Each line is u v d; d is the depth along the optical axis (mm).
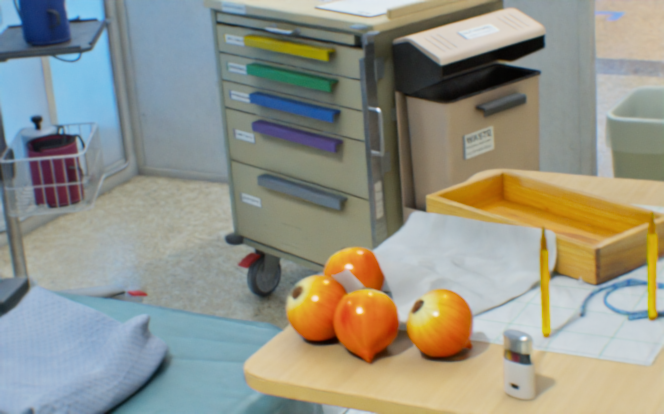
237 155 3854
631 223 1803
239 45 3701
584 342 1547
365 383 1495
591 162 4320
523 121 3444
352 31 3319
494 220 1801
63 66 4765
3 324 2147
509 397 1439
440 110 3270
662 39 6598
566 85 4278
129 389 1966
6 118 4532
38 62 4647
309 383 1505
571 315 1618
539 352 1534
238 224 3945
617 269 1706
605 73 6078
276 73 3563
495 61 3563
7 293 2315
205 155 5021
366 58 3253
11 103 4547
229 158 3885
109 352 1980
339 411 2167
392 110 3370
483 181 1952
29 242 4574
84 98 4883
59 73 4749
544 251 1528
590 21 4177
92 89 4919
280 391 1520
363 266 1652
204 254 4346
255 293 3955
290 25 3513
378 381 1497
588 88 4245
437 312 1504
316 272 4132
